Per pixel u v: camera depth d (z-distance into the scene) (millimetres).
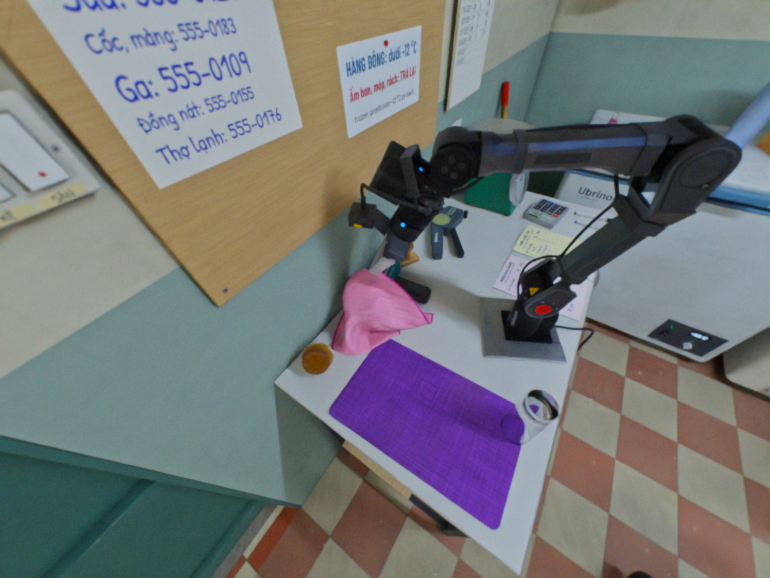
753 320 1099
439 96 706
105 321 303
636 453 1139
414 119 630
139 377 357
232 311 436
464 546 973
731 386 1302
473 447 501
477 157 366
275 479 787
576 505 1037
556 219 905
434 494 461
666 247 1099
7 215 208
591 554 952
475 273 784
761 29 1034
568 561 943
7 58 192
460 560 951
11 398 266
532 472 477
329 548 980
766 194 864
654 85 1259
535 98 1520
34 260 243
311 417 823
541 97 1503
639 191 413
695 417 1221
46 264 249
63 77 210
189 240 330
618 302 1355
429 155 790
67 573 506
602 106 1395
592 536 981
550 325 599
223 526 925
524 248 840
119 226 281
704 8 1069
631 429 1196
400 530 1007
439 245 821
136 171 266
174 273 342
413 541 986
